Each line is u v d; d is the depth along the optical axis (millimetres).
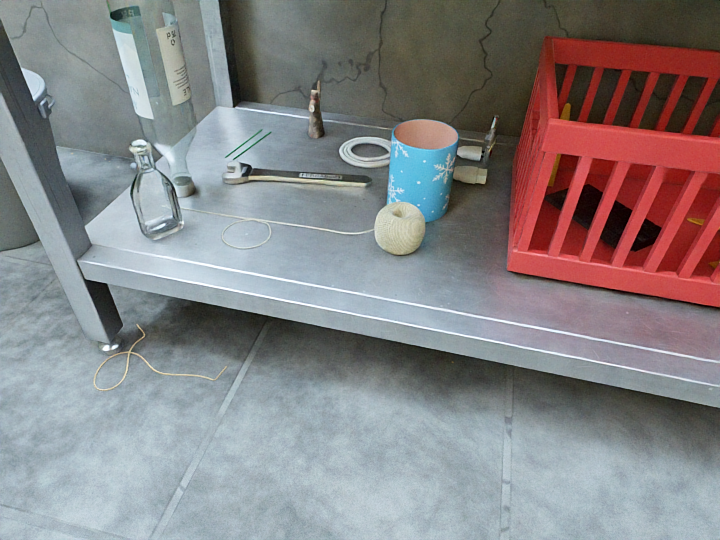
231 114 1056
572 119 993
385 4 944
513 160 906
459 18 930
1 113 572
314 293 671
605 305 668
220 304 695
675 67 756
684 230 766
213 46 1007
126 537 635
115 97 1209
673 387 595
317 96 948
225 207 810
